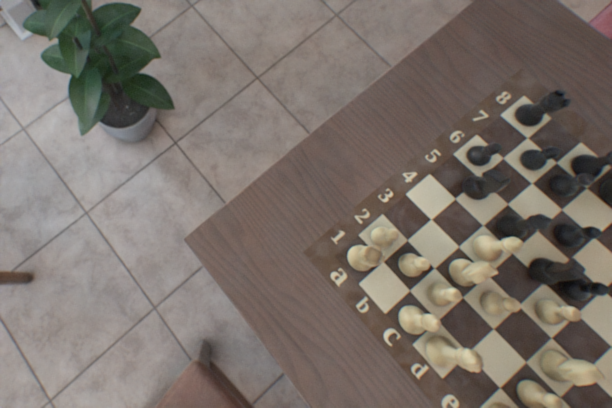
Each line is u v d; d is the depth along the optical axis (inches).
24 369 49.64
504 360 23.46
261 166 54.85
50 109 57.76
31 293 51.70
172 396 32.39
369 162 26.36
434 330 21.66
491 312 23.70
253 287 24.66
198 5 61.25
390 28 59.32
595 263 24.59
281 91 57.47
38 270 52.35
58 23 31.66
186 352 49.48
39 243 53.18
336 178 26.16
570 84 27.26
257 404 47.99
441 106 27.15
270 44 59.32
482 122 26.80
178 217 53.46
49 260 52.61
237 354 49.28
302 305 24.35
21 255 52.88
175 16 60.90
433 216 25.42
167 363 49.26
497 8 28.74
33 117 57.53
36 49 60.13
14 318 51.05
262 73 58.23
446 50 28.11
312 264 24.90
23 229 53.69
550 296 24.20
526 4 28.73
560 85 27.26
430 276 24.58
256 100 57.24
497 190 23.86
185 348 49.59
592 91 27.10
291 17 60.28
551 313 23.34
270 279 24.75
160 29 60.44
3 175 55.57
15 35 60.77
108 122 50.52
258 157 55.18
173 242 52.68
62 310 51.08
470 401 23.01
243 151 55.45
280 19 60.26
